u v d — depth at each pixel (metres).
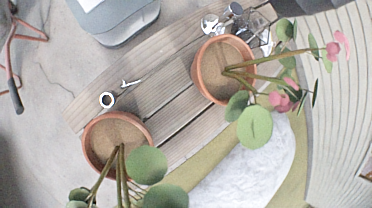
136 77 0.292
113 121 0.206
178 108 0.327
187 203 0.105
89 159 0.179
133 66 0.287
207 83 0.243
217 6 0.321
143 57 0.290
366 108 0.447
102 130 0.202
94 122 0.175
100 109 0.276
